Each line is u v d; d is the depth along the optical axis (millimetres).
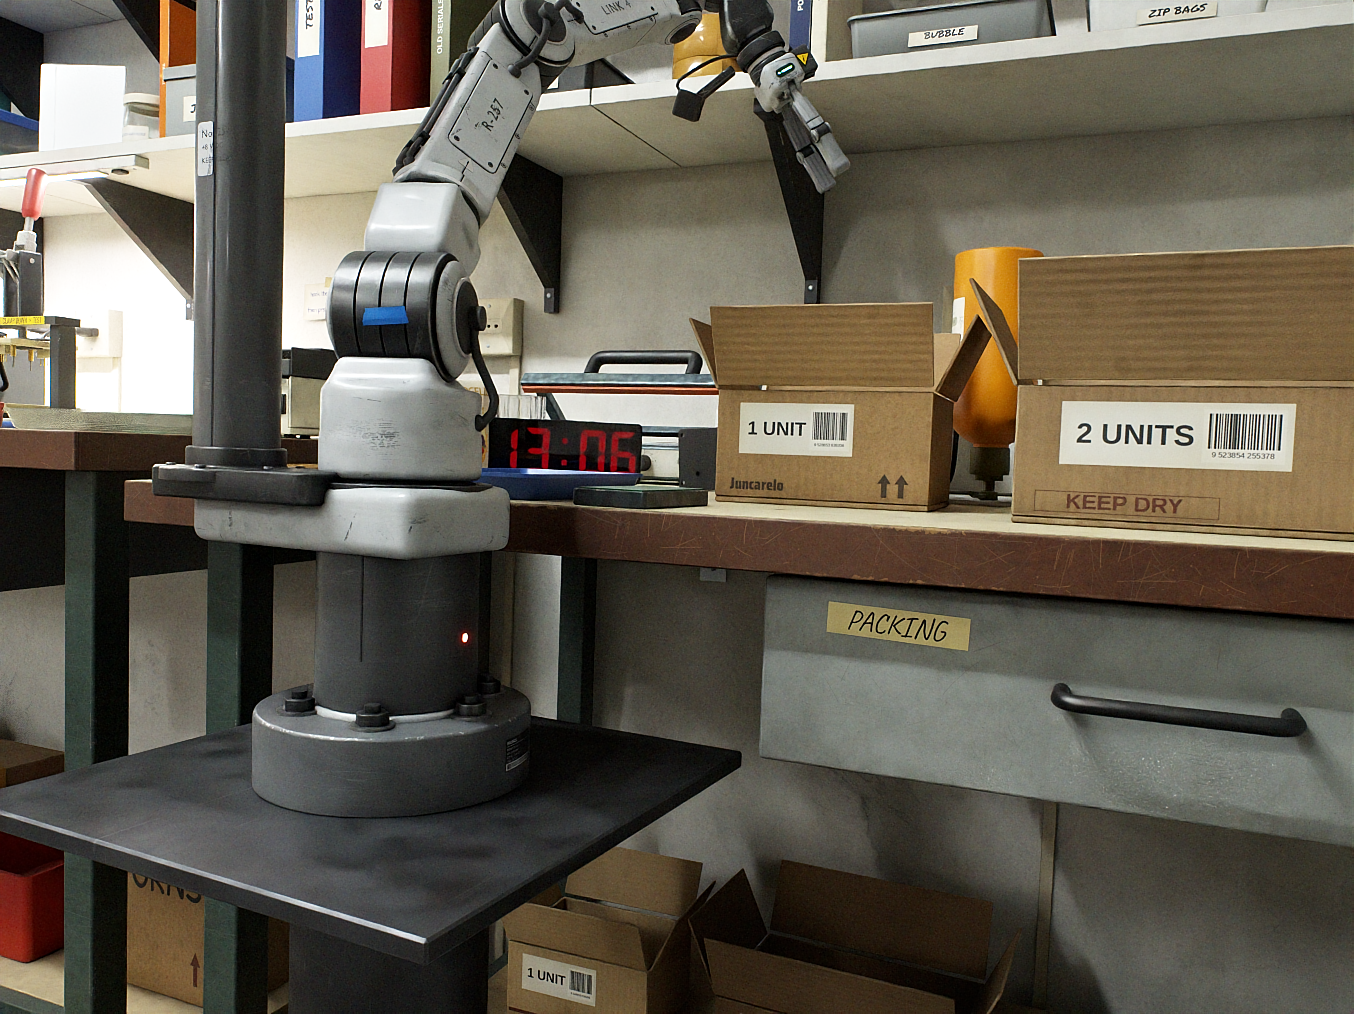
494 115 737
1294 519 642
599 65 1261
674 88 1183
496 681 698
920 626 658
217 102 632
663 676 1524
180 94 1511
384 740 586
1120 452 679
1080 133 1264
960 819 1367
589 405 1554
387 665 618
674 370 1499
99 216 1930
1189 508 665
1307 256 604
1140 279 643
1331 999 1211
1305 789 580
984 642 644
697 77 1171
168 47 1569
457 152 702
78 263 1956
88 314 1909
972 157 1330
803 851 1451
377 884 500
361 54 1372
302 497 599
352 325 620
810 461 841
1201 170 1231
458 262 650
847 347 810
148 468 976
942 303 1351
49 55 1965
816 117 951
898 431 815
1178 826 1266
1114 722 617
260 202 644
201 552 1286
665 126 1294
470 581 651
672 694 1519
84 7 1836
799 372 834
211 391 642
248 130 636
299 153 1475
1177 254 629
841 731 681
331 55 1410
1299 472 640
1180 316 644
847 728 679
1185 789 603
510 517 739
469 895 492
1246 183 1213
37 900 1378
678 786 663
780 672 695
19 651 2060
